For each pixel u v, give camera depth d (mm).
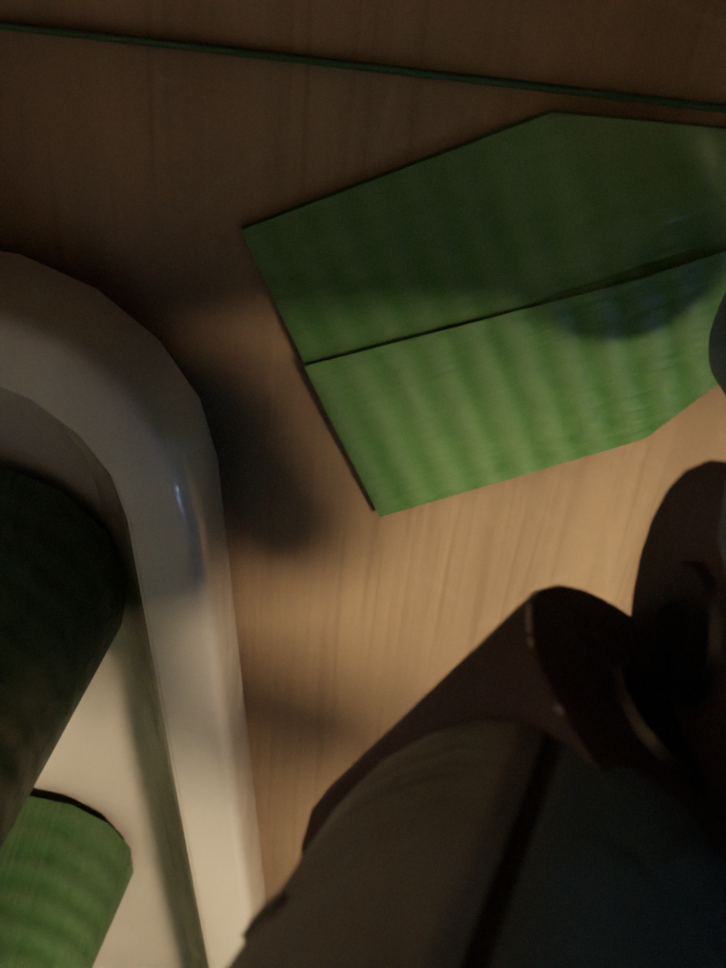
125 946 220
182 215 122
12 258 117
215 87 113
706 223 117
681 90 111
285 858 200
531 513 147
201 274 127
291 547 152
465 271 122
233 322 131
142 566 129
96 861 184
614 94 111
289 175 119
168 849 198
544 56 110
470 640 163
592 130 113
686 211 117
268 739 179
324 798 53
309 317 127
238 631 163
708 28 108
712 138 113
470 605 158
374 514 148
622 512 146
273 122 115
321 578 156
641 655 51
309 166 118
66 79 113
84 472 144
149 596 132
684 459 140
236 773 156
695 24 107
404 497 143
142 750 180
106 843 187
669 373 129
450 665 166
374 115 114
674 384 131
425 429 136
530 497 145
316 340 129
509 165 115
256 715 175
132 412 116
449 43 110
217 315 130
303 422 139
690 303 122
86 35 109
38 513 139
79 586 139
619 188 116
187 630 135
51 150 118
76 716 175
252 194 120
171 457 120
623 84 111
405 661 166
